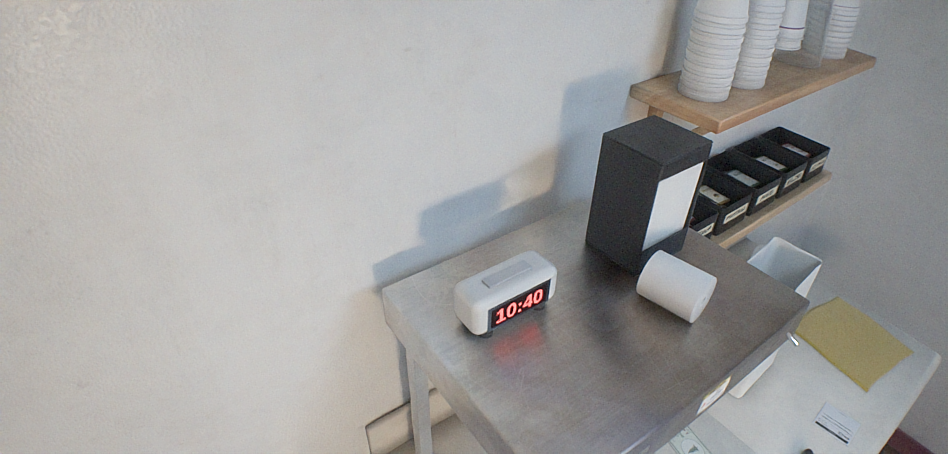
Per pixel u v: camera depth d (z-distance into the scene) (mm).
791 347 1266
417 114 730
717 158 1250
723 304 732
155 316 652
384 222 791
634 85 956
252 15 548
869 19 1473
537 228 882
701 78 877
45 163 499
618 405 603
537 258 713
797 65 1062
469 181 850
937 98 1539
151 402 709
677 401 605
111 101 509
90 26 466
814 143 1308
